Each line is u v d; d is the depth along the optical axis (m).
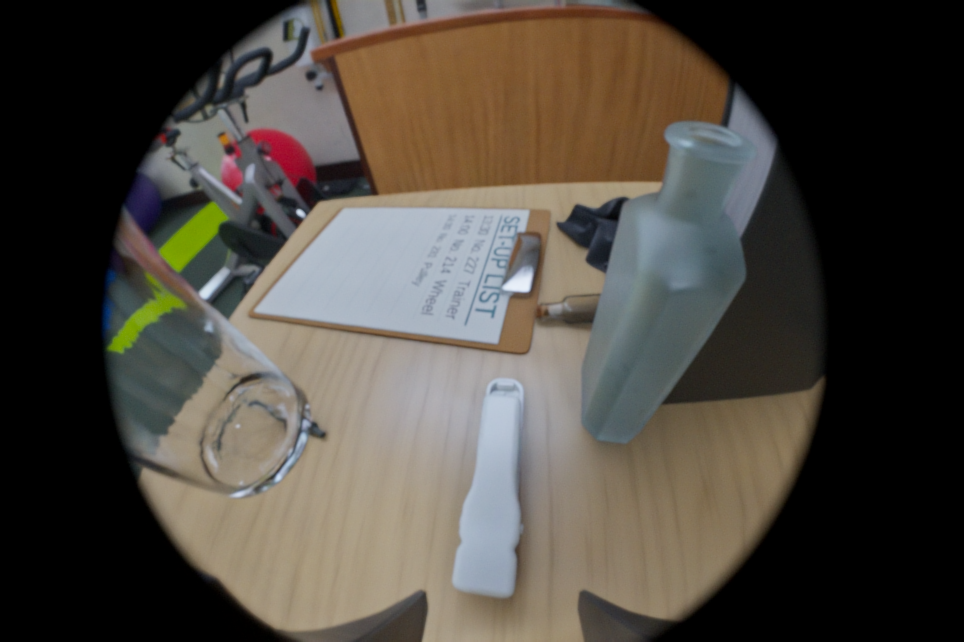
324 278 0.359
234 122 1.033
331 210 0.482
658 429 0.207
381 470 0.215
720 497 0.172
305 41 0.965
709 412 0.208
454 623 0.153
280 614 0.159
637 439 0.205
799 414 0.192
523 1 1.501
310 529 0.193
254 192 1.180
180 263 2.033
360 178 2.461
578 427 0.217
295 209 1.298
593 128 0.859
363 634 0.064
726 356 0.171
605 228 0.315
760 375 0.185
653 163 0.986
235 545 0.188
